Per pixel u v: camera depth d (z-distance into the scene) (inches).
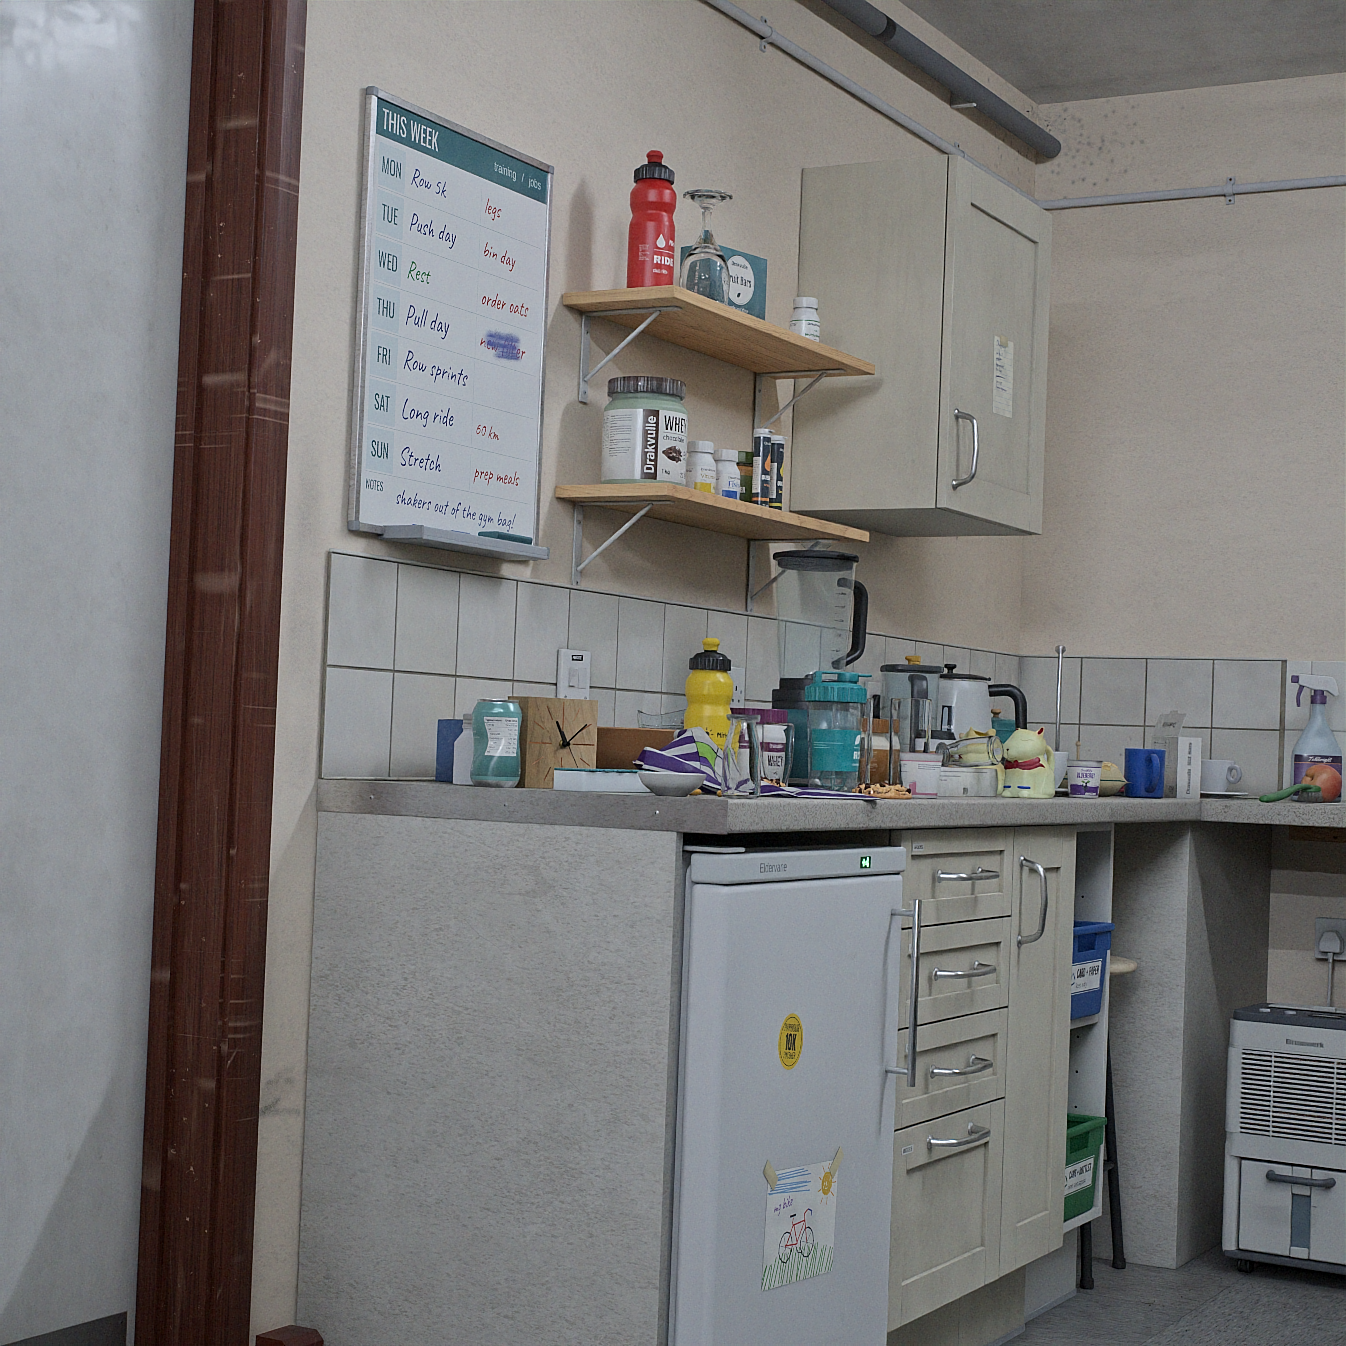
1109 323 209.18
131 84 115.03
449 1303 116.80
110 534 114.36
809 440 169.71
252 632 116.65
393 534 125.75
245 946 116.46
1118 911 181.23
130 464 115.50
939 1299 136.96
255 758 116.83
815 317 160.33
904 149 187.25
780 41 165.76
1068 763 164.52
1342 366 198.92
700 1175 111.29
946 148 192.78
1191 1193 181.13
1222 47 194.42
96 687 113.71
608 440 142.17
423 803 118.83
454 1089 117.22
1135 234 208.37
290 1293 121.19
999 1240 145.31
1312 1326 161.15
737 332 149.38
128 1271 116.52
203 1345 115.29
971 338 168.79
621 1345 111.90
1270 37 191.29
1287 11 184.60
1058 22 189.54
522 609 138.64
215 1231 115.64
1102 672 207.72
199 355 117.81
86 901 113.40
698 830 111.03
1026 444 178.98
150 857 117.33
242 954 116.34
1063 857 154.21
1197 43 193.61
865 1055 125.88
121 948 115.62
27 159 109.01
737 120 162.07
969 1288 141.09
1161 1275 175.53
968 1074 135.90
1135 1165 179.68
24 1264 110.24
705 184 158.20
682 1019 112.68
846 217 169.05
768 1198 115.93
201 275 117.82
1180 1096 178.21
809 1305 120.36
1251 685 201.16
